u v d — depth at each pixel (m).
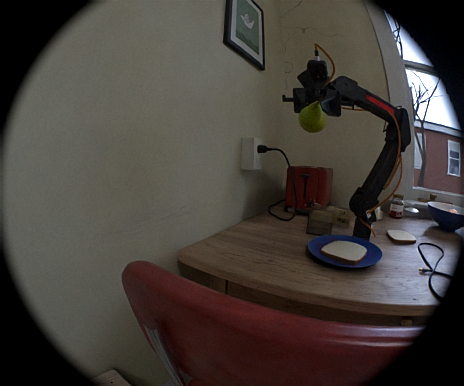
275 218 0.800
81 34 0.234
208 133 0.613
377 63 0.802
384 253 0.446
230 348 0.146
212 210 0.672
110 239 0.381
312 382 0.113
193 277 0.622
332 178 0.982
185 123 0.529
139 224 0.445
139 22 0.335
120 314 0.394
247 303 0.153
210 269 0.438
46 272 0.249
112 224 0.385
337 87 0.469
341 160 1.022
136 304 0.213
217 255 0.481
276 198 1.141
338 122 1.001
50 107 0.236
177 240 0.553
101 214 0.361
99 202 0.356
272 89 0.971
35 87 0.196
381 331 0.095
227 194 0.734
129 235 0.423
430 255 0.373
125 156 0.397
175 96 0.485
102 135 0.343
